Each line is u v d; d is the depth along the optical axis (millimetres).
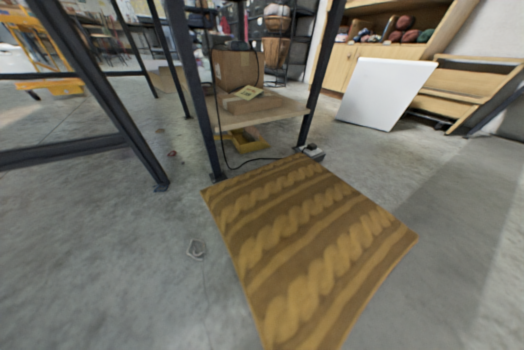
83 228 400
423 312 298
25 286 303
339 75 1441
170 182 544
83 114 991
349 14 1396
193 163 636
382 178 611
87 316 274
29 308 279
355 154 746
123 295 299
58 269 327
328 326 206
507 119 964
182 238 390
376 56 1152
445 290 327
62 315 274
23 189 492
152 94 1432
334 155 730
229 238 312
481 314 299
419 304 307
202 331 266
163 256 356
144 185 528
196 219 434
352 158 717
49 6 224
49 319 269
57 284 308
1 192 479
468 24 973
